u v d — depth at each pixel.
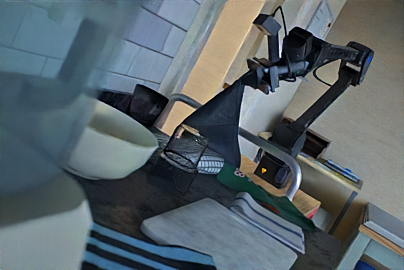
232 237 0.817
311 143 3.048
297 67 1.270
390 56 2.971
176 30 1.294
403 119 2.948
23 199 0.263
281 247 0.899
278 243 0.912
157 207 0.805
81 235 0.286
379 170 2.993
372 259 3.007
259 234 0.919
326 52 1.318
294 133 1.508
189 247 0.690
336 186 3.075
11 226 0.233
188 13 1.302
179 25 1.294
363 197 3.023
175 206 0.853
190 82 2.854
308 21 2.501
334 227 2.776
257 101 2.371
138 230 0.685
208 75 2.818
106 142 0.697
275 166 1.545
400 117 2.953
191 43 1.433
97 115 0.873
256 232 0.922
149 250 0.639
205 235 0.764
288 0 2.268
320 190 3.107
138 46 1.168
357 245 2.382
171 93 1.460
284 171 1.522
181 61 1.438
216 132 1.251
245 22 2.747
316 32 2.744
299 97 3.148
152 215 0.762
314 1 2.398
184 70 1.448
